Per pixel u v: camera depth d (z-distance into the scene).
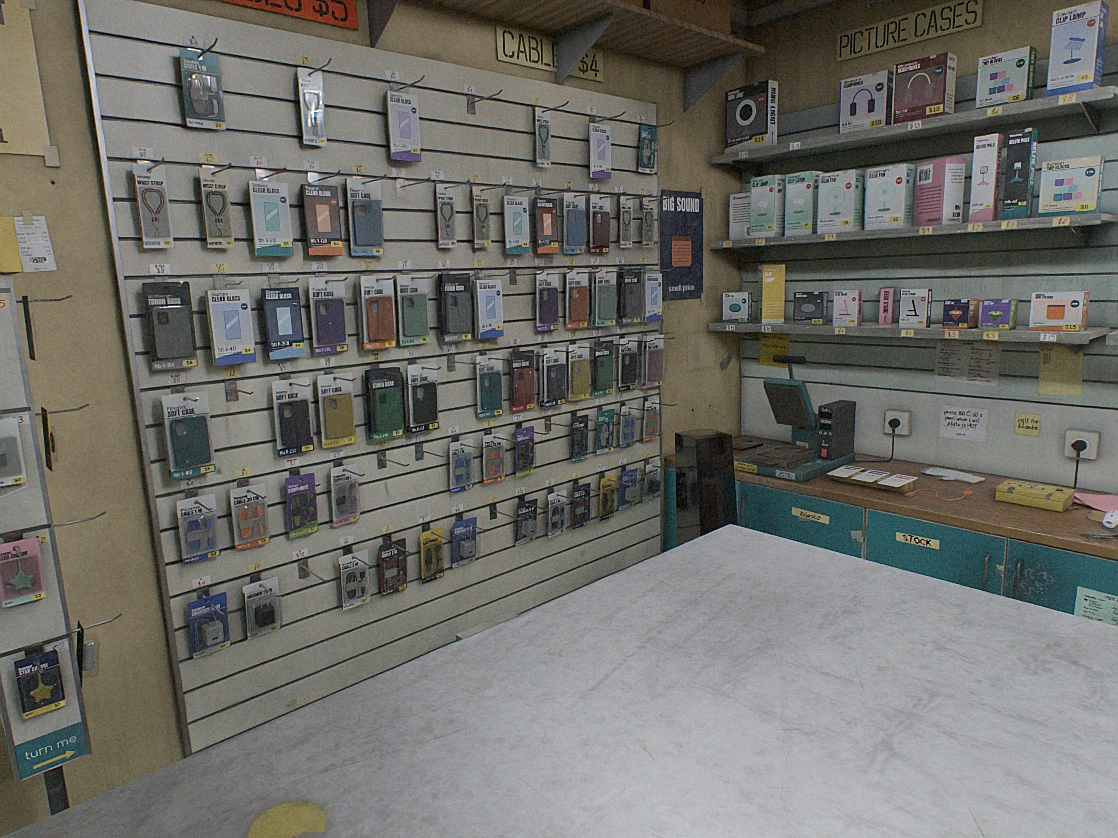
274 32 1.741
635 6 2.146
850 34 2.694
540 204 2.301
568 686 0.249
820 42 2.789
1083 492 2.319
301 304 1.860
